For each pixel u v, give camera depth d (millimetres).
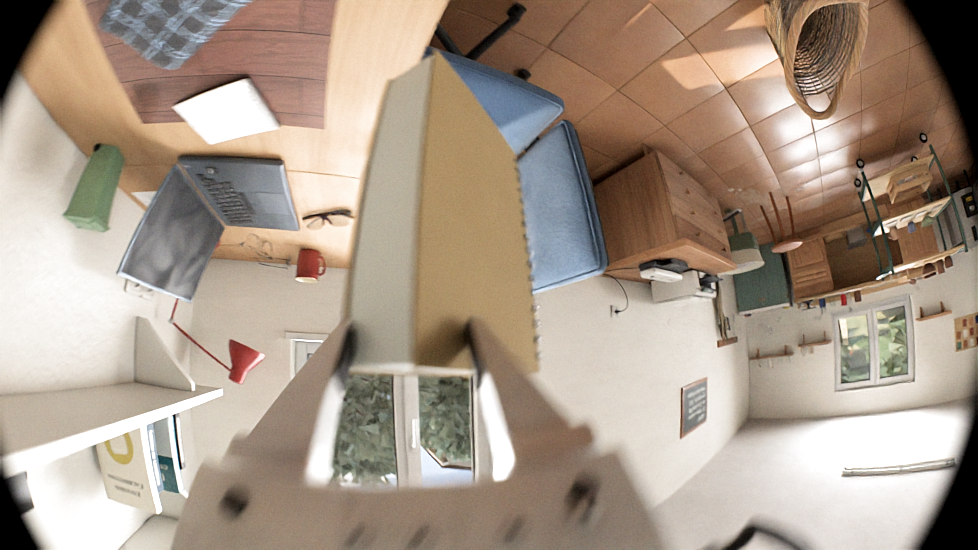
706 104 988
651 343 1916
